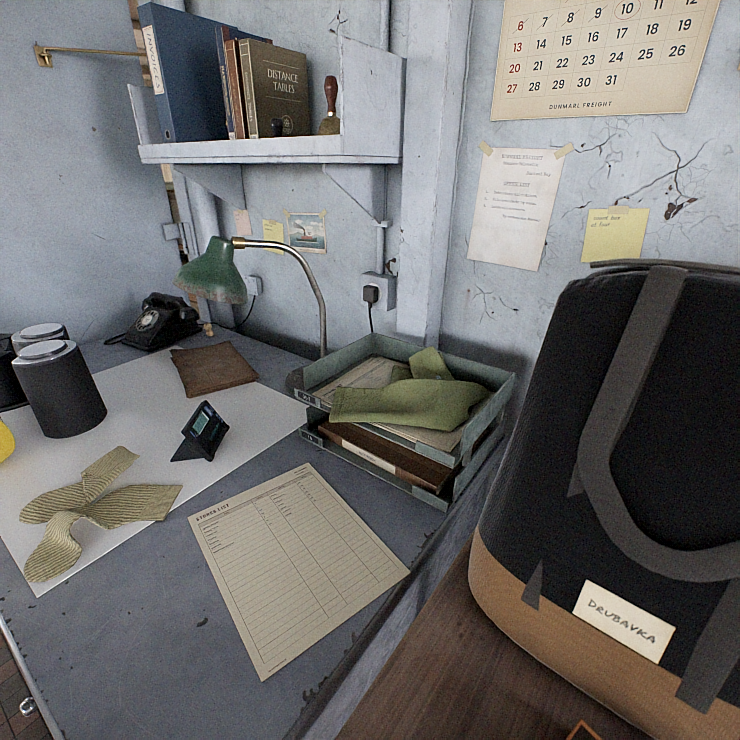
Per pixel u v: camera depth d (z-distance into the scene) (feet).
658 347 0.950
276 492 2.158
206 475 2.268
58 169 3.669
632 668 0.999
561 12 1.977
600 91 2.006
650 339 0.927
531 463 1.152
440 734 1.035
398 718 1.066
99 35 3.614
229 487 2.193
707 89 1.785
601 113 2.037
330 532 1.926
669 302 0.906
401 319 3.017
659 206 2.051
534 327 2.691
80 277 4.070
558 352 1.106
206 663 1.414
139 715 1.273
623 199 2.132
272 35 3.042
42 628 1.510
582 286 1.075
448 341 3.145
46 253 3.783
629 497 0.993
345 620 1.552
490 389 2.525
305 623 1.540
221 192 3.707
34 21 3.245
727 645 0.885
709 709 0.913
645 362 0.937
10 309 3.685
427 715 1.072
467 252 2.774
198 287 2.325
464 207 2.667
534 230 2.458
